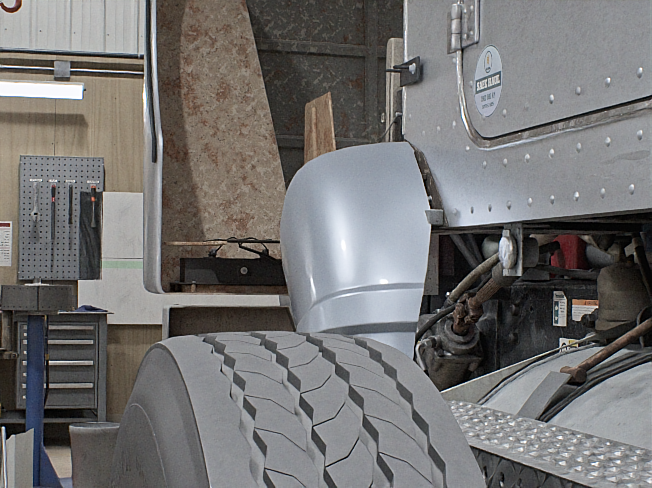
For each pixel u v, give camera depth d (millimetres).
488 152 2132
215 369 1231
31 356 7172
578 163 1813
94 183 9498
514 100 2033
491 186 2117
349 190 2365
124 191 9586
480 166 2165
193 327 4222
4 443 4770
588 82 1788
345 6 5619
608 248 2692
